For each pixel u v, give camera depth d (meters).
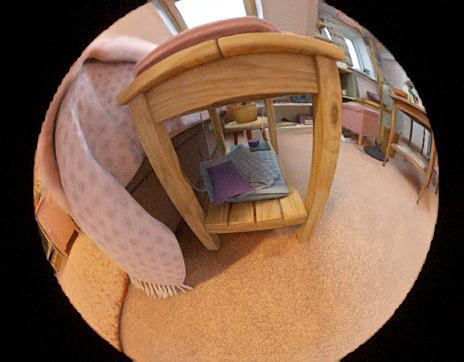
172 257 0.177
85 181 0.074
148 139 0.158
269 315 0.173
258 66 0.105
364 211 0.302
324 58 0.074
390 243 0.152
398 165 0.377
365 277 0.140
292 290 0.212
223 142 0.636
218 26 0.063
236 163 0.421
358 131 0.655
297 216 0.247
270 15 0.279
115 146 0.143
